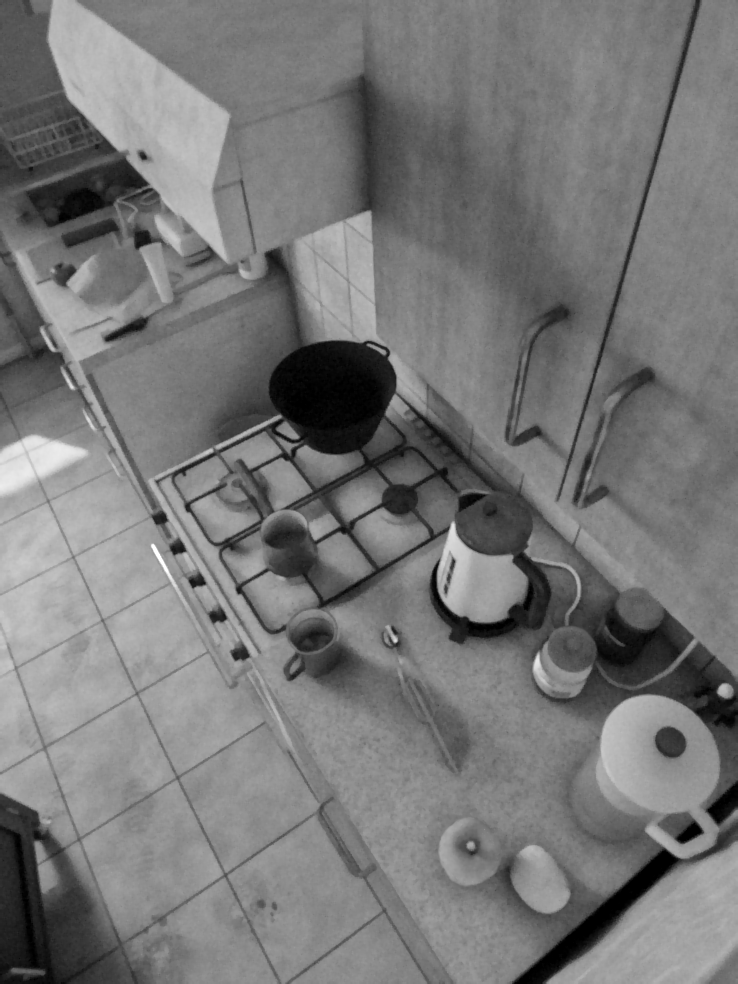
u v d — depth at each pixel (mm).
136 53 637
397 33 494
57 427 2735
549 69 395
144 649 2123
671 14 316
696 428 434
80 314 1724
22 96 2344
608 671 1092
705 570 491
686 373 420
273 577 1283
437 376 701
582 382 510
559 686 1013
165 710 2000
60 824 1810
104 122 767
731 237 349
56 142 2362
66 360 2569
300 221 631
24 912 1507
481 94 453
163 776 1882
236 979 1580
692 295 388
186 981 1579
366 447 1473
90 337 1665
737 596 474
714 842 754
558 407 551
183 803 1836
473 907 896
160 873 1729
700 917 537
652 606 1019
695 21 312
